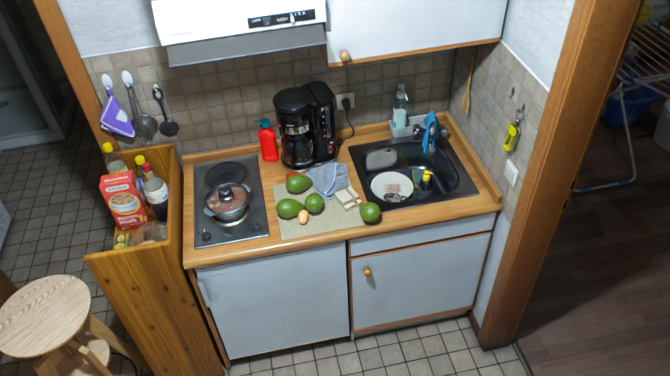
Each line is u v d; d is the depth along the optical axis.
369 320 2.408
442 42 1.731
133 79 1.984
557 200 1.770
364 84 2.204
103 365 1.951
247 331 2.276
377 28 1.650
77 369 2.016
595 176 3.282
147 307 1.983
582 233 2.950
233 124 2.215
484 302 2.375
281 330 2.323
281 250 1.918
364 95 2.243
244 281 2.030
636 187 3.188
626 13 1.298
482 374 2.381
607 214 3.042
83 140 3.922
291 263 2.009
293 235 1.939
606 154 3.428
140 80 1.992
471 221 2.045
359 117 2.318
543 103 1.577
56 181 3.588
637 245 2.861
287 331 2.338
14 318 1.794
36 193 3.510
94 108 2.026
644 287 2.661
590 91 1.456
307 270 2.059
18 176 3.657
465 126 2.218
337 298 2.234
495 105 1.901
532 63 1.608
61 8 1.759
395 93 2.266
